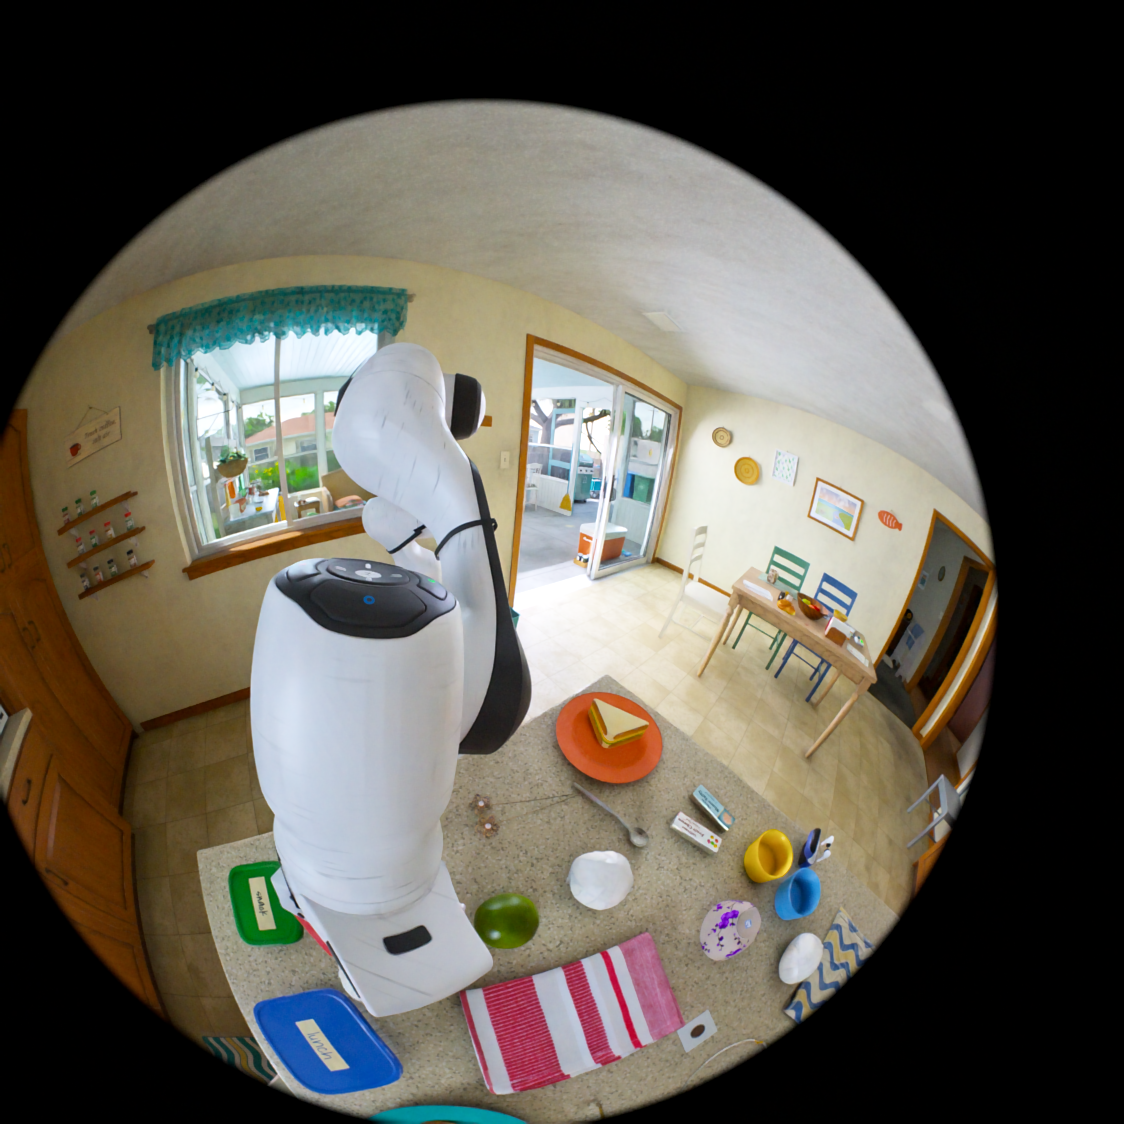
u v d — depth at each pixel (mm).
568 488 5269
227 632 1360
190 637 1220
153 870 514
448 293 1092
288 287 661
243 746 1288
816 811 842
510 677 196
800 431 1658
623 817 368
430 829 105
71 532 499
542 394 4970
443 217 527
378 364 221
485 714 187
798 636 1225
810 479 1770
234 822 923
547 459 6617
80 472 450
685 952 172
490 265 960
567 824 367
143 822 682
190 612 1176
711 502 2918
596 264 809
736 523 2724
